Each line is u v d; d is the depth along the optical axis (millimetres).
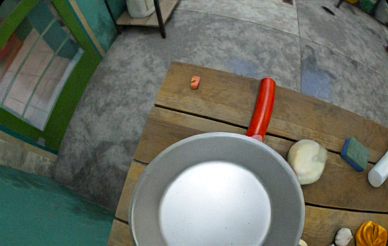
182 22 1717
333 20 1758
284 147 472
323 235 387
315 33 1660
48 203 697
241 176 452
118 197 1224
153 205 411
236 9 1770
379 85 1445
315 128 485
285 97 518
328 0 1921
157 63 1559
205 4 1809
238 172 455
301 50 1575
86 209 934
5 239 246
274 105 511
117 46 1656
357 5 1962
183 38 1641
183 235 411
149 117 513
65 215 674
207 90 532
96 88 1513
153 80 1505
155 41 1645
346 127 480
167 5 1604
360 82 1456
